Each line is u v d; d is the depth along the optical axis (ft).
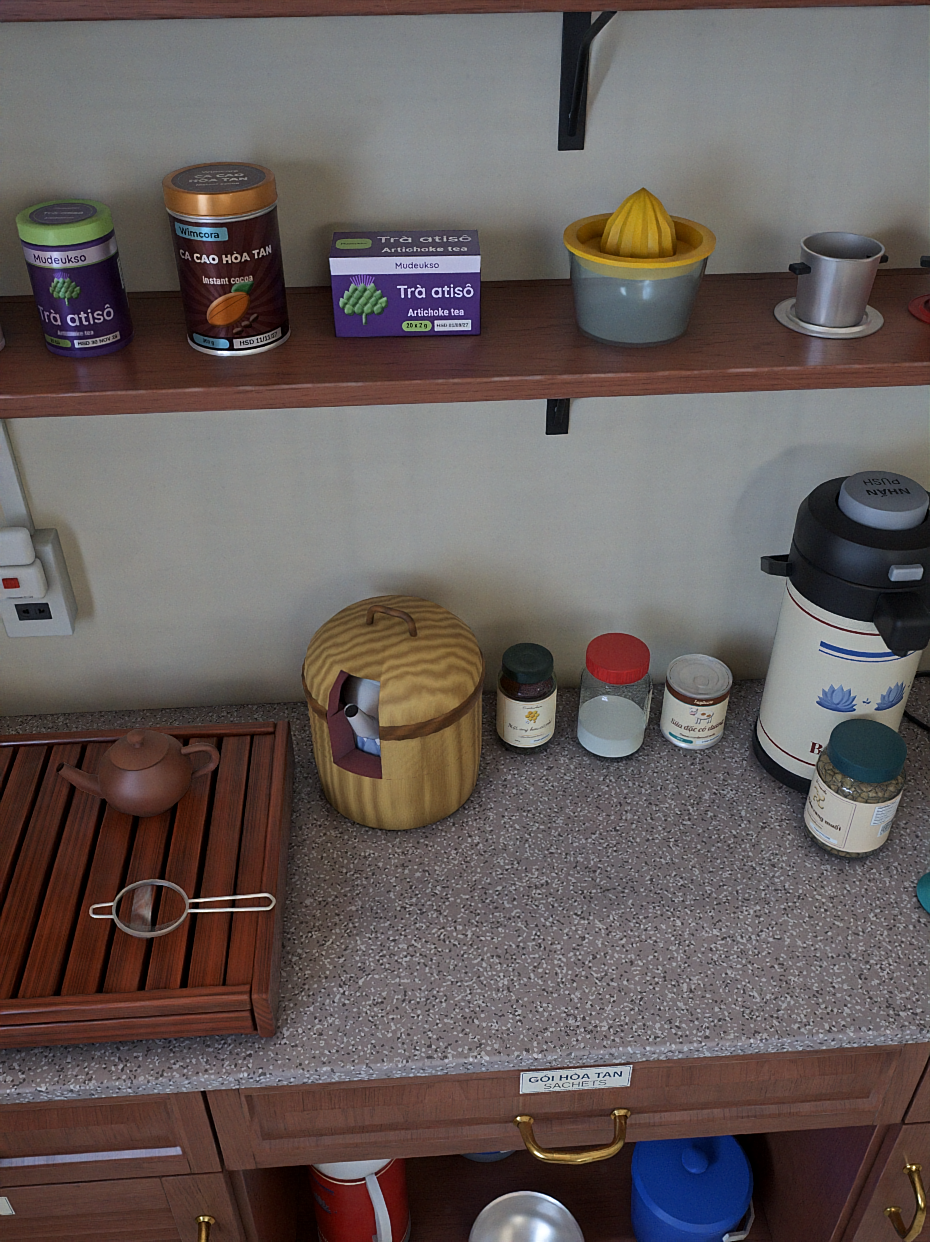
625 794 4.183
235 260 3.035
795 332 3.300
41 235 2.983
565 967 3.592
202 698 4.613
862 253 3.332
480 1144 3.724
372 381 3.061
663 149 3.427
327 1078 3.342
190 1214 3.872
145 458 3.937
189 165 3.361
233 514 4.098
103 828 3.807
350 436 3.940
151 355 3.198
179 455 3.939
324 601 4.361
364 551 4.234
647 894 3.819
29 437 3.858
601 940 3.673
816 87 3.350
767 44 3.270
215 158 3.354
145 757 3.731
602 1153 3.546
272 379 3.072
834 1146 4.394
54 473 3.948
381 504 4.115
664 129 3.392
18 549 3.873
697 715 4.265
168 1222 3.924
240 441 3.922
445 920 3.738
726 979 3.554
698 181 3.492
